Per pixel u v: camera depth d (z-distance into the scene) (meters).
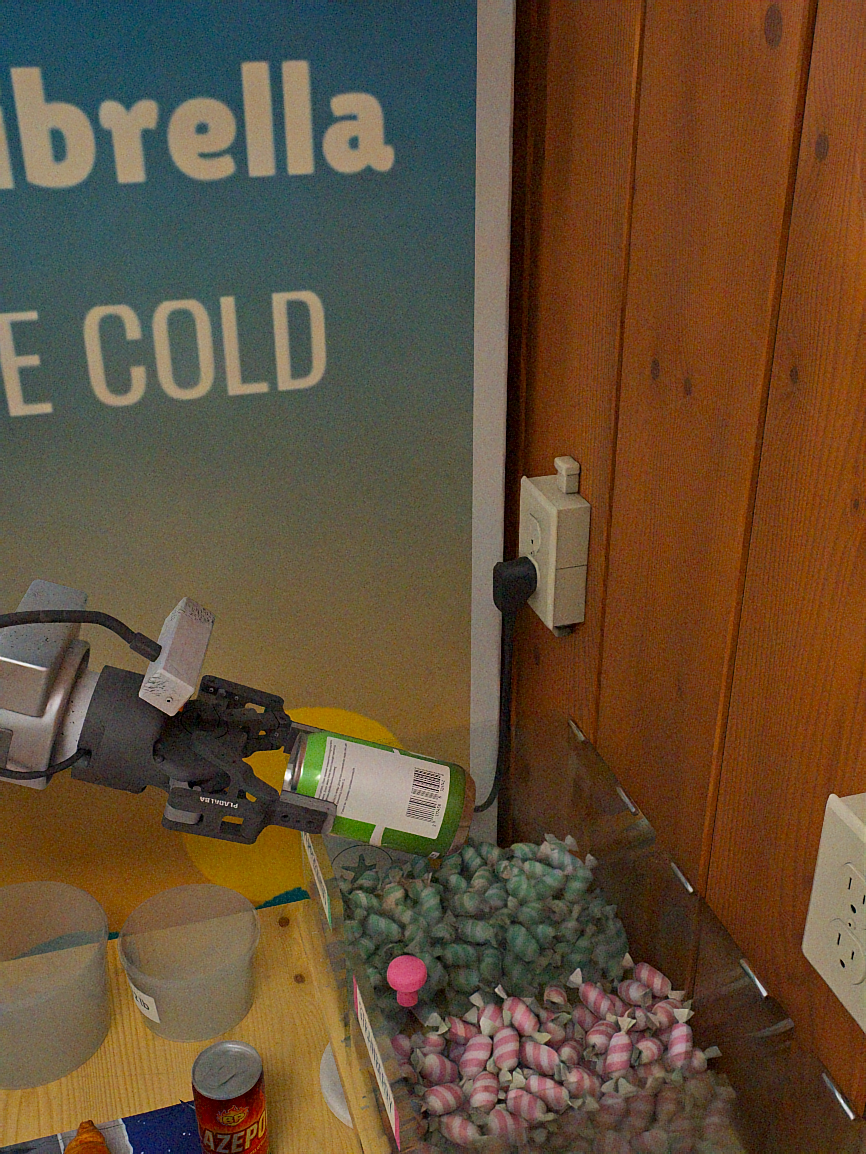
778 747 0.765
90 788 1.131
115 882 1.186
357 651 1.151
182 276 0.951
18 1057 1.059
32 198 0.895
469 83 0.951
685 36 0.758
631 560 0.945
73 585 1.037
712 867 0.879
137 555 1.043
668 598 0.890
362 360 1.025
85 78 0.870
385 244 0.987
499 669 1.211
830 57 0.620
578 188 0.946
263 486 1.049
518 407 1.149
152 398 0.987
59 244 0.914
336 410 1.038
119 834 1.162
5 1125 0.997
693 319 0.797
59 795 1.124
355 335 1.013
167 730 0.768
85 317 0.943
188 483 1.027
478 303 1.034
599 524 0.997
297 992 1.125
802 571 0.711
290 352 1.003
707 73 0.738
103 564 1.037
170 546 1.048
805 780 0.739
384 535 1.104
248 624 1.104
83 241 0.918
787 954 0.790
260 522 1.063
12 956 1.188
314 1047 1.067
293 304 0.987
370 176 0.960
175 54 0.881
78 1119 1.002
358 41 0.913
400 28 0.918
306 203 0.954
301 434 1.038
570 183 0.960
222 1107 0.879
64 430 0.977
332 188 0.955
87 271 0.929
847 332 0.638
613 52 0.856
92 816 1.145
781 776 0.766
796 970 0.781
